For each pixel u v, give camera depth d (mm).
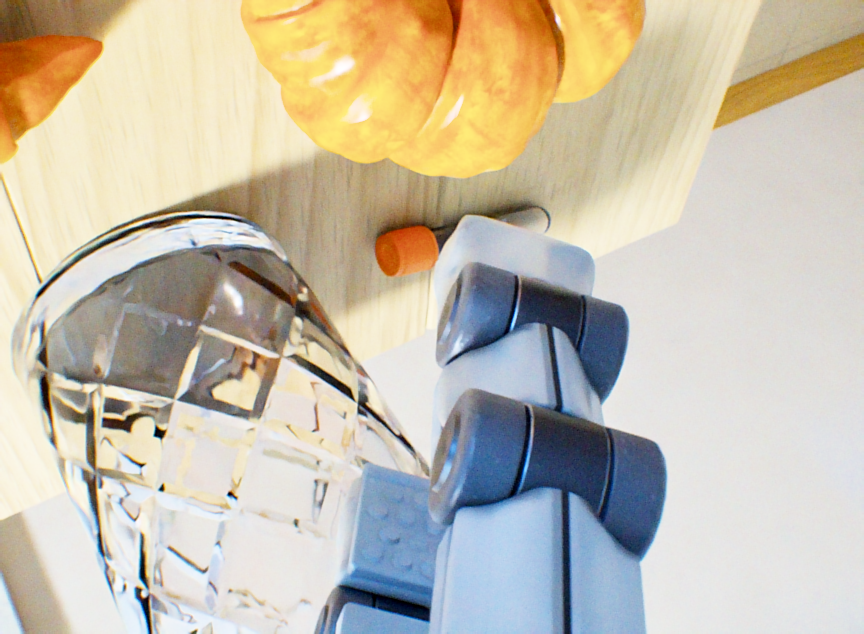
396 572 152
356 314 444
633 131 451
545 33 306
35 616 1472
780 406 1741
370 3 286
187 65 307
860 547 1607
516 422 99
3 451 392
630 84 425
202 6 296
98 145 312
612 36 318
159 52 300
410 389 1714
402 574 152
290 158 356
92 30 285
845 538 1614
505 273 123
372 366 1735
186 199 345
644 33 406
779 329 1832
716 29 429
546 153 430
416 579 152
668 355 1785
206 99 320
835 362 1799
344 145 300
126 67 298
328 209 385
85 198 324
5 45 263
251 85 325
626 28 318
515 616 87
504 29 299
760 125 2121
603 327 122
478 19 298
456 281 125
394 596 153
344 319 442
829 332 1835
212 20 301
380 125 292
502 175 425
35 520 1550
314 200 377
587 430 101
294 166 360
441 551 97
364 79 287
